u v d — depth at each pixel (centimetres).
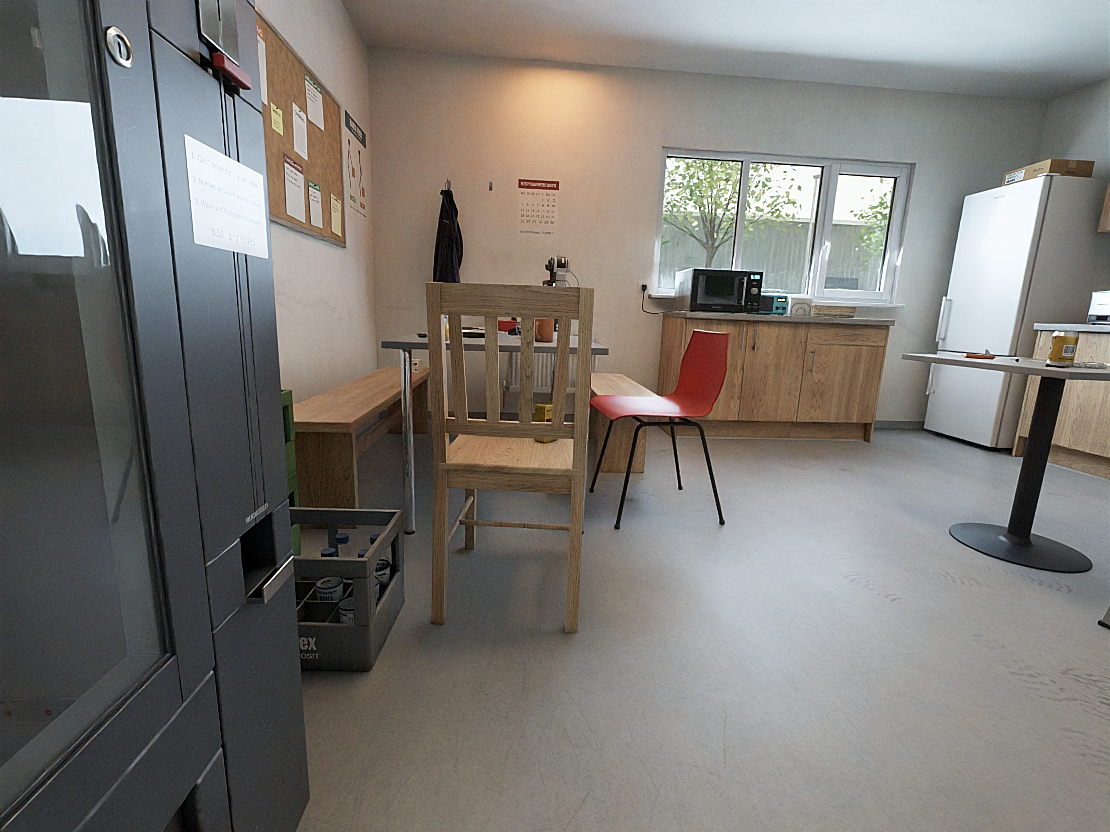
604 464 278.0
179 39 47.1
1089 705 117.4
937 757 101.7
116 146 40.1
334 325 294.2
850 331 354.6
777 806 90.2
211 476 53.6
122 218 41.0
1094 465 304.9
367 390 247.5
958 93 378.5
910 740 105.7
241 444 59.4
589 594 156.7
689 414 214.1
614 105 362.6
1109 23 285.6
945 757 101.8
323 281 276.2
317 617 127.6
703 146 372.6
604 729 105.7
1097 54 317.8
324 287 277.9
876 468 306.9
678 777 95.2
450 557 176.8
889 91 375.1
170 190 46.4
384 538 126.6
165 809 47.4
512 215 371.8
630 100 362.8
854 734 106.7
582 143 365.9
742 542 197.5
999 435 355.5
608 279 386.1
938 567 182.7
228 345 56.3
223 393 55.5
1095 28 290.8
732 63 347.5
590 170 369.9
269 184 211.6
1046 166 336.2
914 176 388.6
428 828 84.1
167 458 46.8
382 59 345.8
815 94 371.5
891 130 380.6
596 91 359.9
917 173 388.3
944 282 406.8
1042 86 362.3
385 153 357.3
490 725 105.6
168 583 47.3
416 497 231.9
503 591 156.6
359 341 341.3
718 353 214.1
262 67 202.8
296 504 169.5
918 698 117.8
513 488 135.5
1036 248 332.0
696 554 186.0
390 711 108.3
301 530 193.5
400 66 347.4
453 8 296.1
